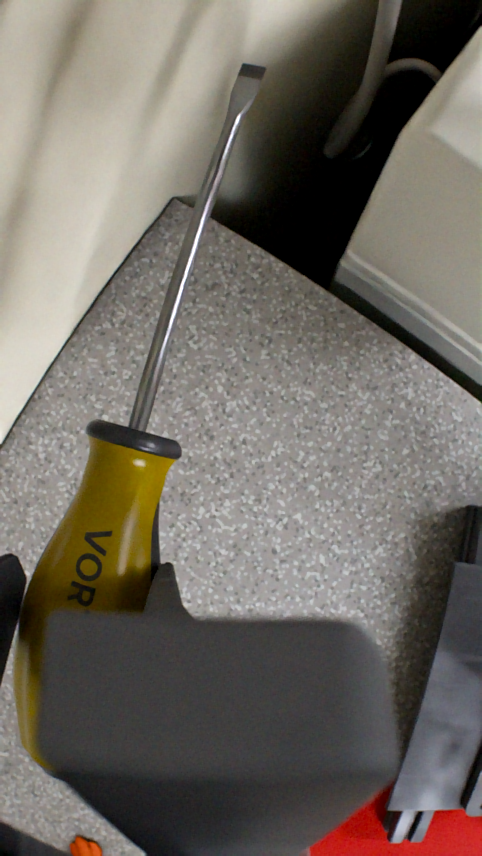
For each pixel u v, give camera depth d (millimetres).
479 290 323
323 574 392
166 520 393
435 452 396
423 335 446
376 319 483
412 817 356
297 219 946
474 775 345
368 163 805
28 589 136
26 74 178
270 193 664
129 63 233
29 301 314
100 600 128
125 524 134
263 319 400
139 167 327
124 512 134
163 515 393
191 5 233
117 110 257
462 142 222
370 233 349
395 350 399
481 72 225
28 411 396
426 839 379
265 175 591
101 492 134
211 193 144
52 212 274
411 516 394
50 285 326
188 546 392
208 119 363
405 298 406
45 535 392
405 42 721
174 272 144
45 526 393
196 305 400
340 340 399
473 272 309
